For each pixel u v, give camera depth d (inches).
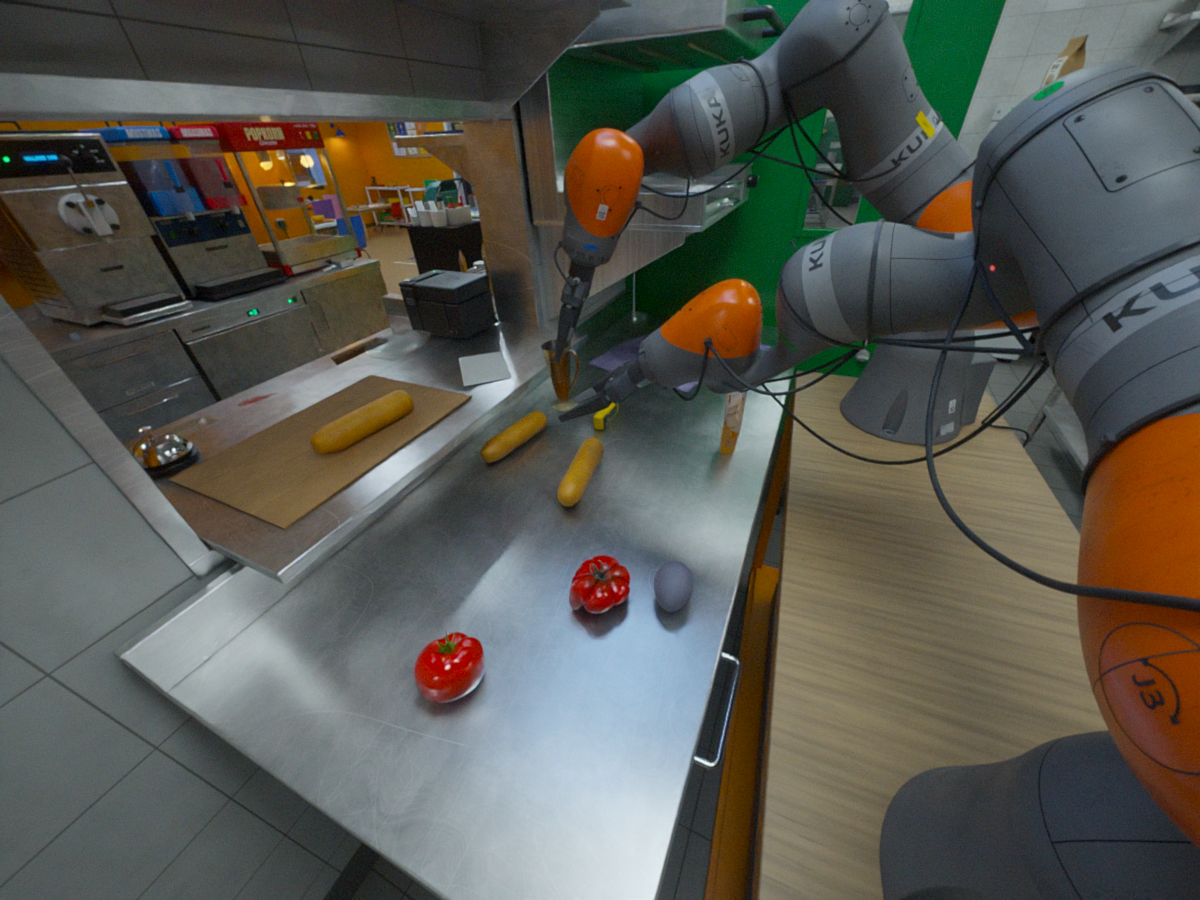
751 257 62.99
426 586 28.29
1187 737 6.51
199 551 24.47
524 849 17.65
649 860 17.25
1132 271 11.02
